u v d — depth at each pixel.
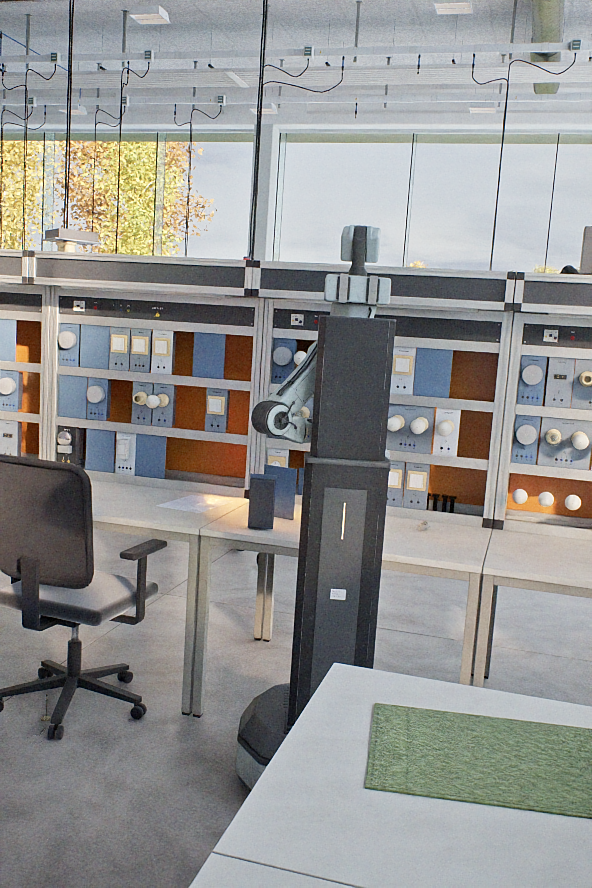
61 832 2.517
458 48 13.159
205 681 3.635
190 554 3.222
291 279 3.449
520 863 1.275
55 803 2.663
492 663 4.048
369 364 2.529
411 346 3.525
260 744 2.682
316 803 1.400
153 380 3.862
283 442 3.727
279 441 3.731
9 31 16.130
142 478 3.935
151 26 15.338
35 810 2.619
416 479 3.577
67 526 2.972
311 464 2.560
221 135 20.978
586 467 3.399
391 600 4.901
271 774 1.481
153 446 3.909
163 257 3.576
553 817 1.404
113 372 3.912
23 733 3.089
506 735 1.675
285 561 5.568
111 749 3.016
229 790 2.801
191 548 3.218
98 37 16.141
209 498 3.748
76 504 2.937
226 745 3.098
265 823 1.334
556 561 3.055
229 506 3.614
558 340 3.362
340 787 1.453
